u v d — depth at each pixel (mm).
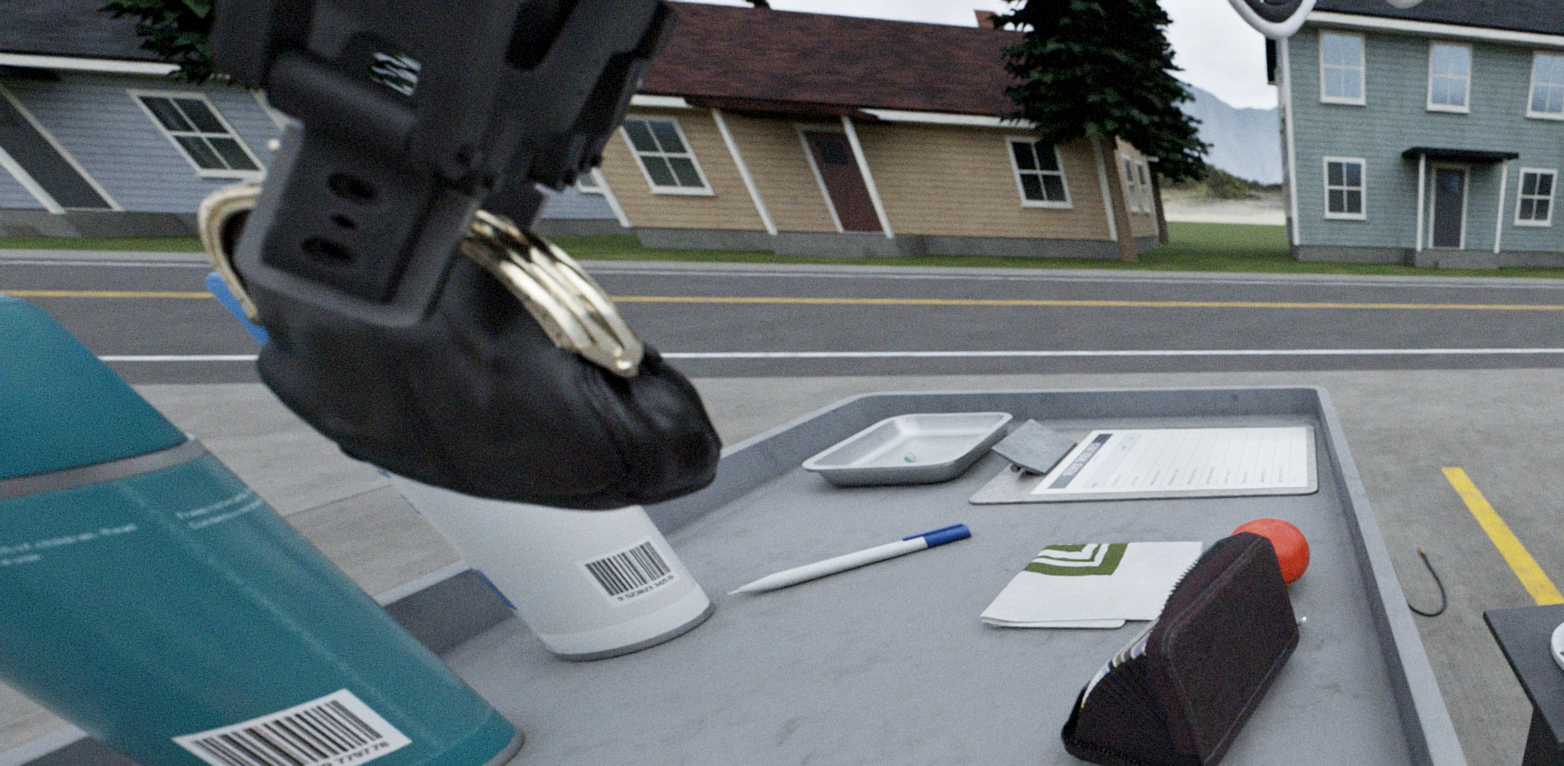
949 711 312
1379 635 371
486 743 269
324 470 2479
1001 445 579
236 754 217
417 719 248
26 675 189
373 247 133
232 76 110
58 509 181
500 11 118
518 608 317
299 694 222
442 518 287
